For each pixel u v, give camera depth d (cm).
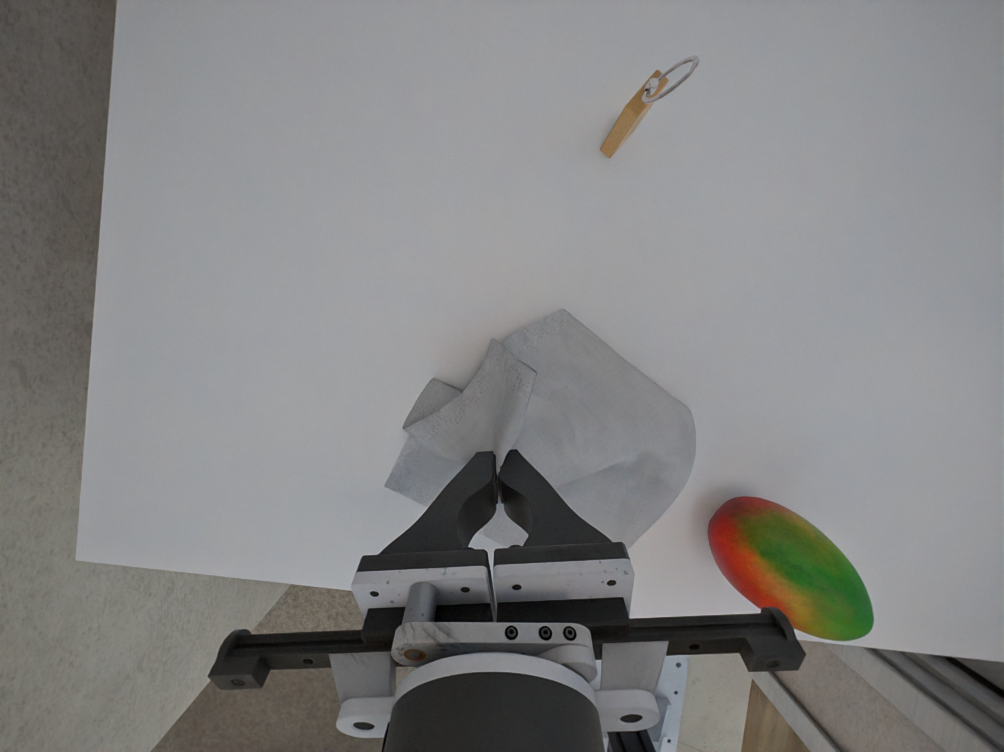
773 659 10.8
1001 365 28.5
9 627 35.4
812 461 28.6
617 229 27.3
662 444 23.1
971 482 29.0
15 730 37.0
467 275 27.2
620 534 27.2
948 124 27.5
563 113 26.8
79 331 38.1
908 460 28.8
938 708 58.6
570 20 26.4
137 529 27.7
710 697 60.4
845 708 73.4
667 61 26.8
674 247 27.5
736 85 27.0
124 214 26.5
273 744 108.6
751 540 23.1
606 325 27.7
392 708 9.9
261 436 27.5
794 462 28.6
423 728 8.4
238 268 26.8
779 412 28.3
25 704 37.6
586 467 22.1
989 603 29.6
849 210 27.6
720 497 28.6
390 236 27.0
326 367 27.4
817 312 28.0
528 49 26.5
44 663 38.8
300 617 106.8
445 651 10.2
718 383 28.1
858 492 28.8
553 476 21.5
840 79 27.1
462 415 21.2
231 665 11.8
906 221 27.8
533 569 11.7
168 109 26.1
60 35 33.4
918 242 27.9
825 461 28.6
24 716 37.6
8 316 32.3
